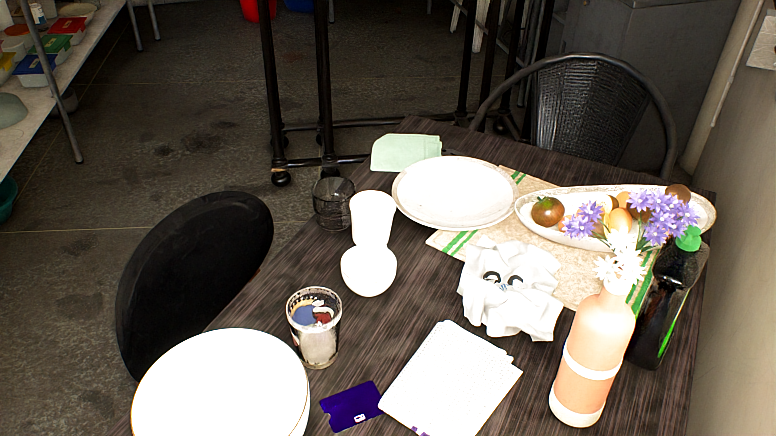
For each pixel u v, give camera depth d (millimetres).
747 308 1030
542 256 1158
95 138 2875
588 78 1880
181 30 3869
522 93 3102
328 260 1197
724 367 1056
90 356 1902
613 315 793
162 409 907
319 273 1169
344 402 949
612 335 791
